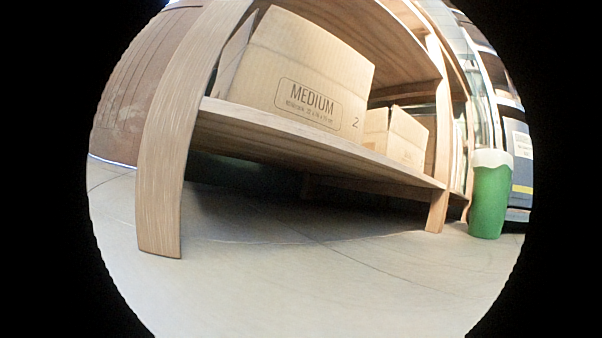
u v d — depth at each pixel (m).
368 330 0.087
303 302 0.119
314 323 0.095
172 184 0.124
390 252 0.271
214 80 0.707
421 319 0.090
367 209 0.945
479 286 0.110
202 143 0.384
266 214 0.425
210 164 0.744
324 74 0.269
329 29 0.411
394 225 0.540
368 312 0.110
